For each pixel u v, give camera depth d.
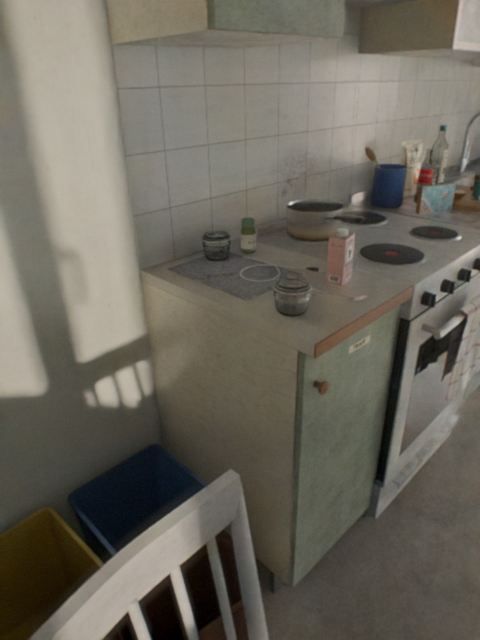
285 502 1.151
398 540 1.515
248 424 1.149
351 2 1.450
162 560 0.564
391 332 1.190
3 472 1.173
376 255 1.308
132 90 1.089
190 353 1.231
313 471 1.123
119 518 1.458
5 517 1.218
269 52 1.346
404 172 1.764
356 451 1.279
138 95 1.103
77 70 0.993
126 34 0.974
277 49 1.364
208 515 0.604
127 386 1.376
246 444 1.188
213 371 1.181
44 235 1.058
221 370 1.153
